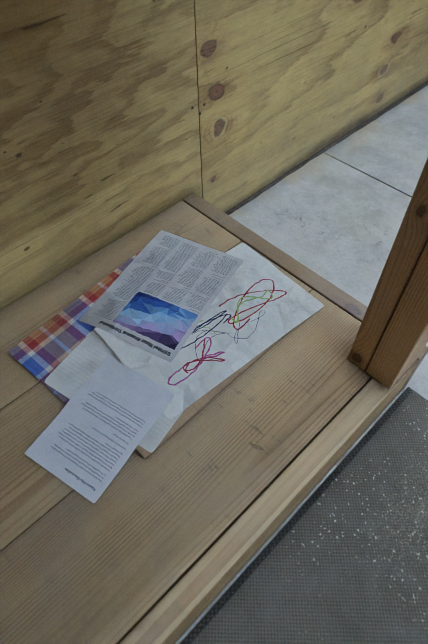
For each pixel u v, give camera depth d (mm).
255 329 867
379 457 854
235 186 1241
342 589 727
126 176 950
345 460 857
